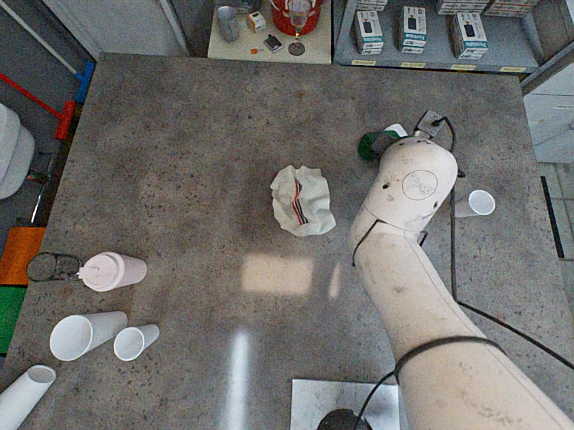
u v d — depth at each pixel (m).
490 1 0.988
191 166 0.722
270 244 0.667
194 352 0.599
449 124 0.405
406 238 0.337
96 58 1.456
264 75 0.807
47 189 1.278
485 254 0.668
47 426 0.557
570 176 1.711
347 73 0.813
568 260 1.564
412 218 0.331
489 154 0.744
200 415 0.566
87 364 0.590
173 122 0.759
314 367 0.594
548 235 0.683
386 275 0.296
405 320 0.245
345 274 0.650
